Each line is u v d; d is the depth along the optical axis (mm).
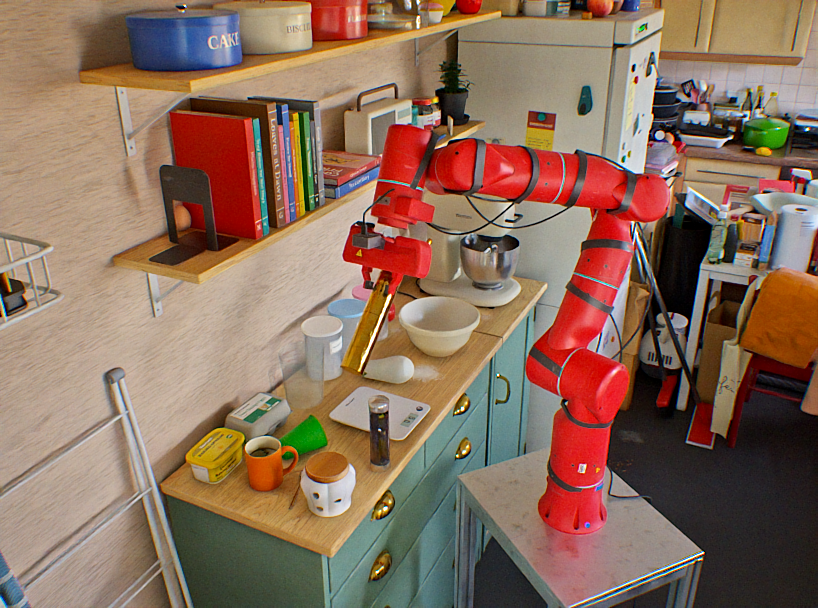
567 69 2494
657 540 1692
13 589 860
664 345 3665
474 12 2262
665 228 4150
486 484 1876
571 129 2566
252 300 1920
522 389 2800
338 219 2229
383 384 2072
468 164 1408
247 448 1675
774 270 2956
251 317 1930
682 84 4663
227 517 1654
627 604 2505
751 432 3365
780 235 3080
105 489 1580
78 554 1546
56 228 1348
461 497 1911
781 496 2977
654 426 3417
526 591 2561
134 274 1538
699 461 3183
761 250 3106
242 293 1877
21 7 1209
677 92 4753
